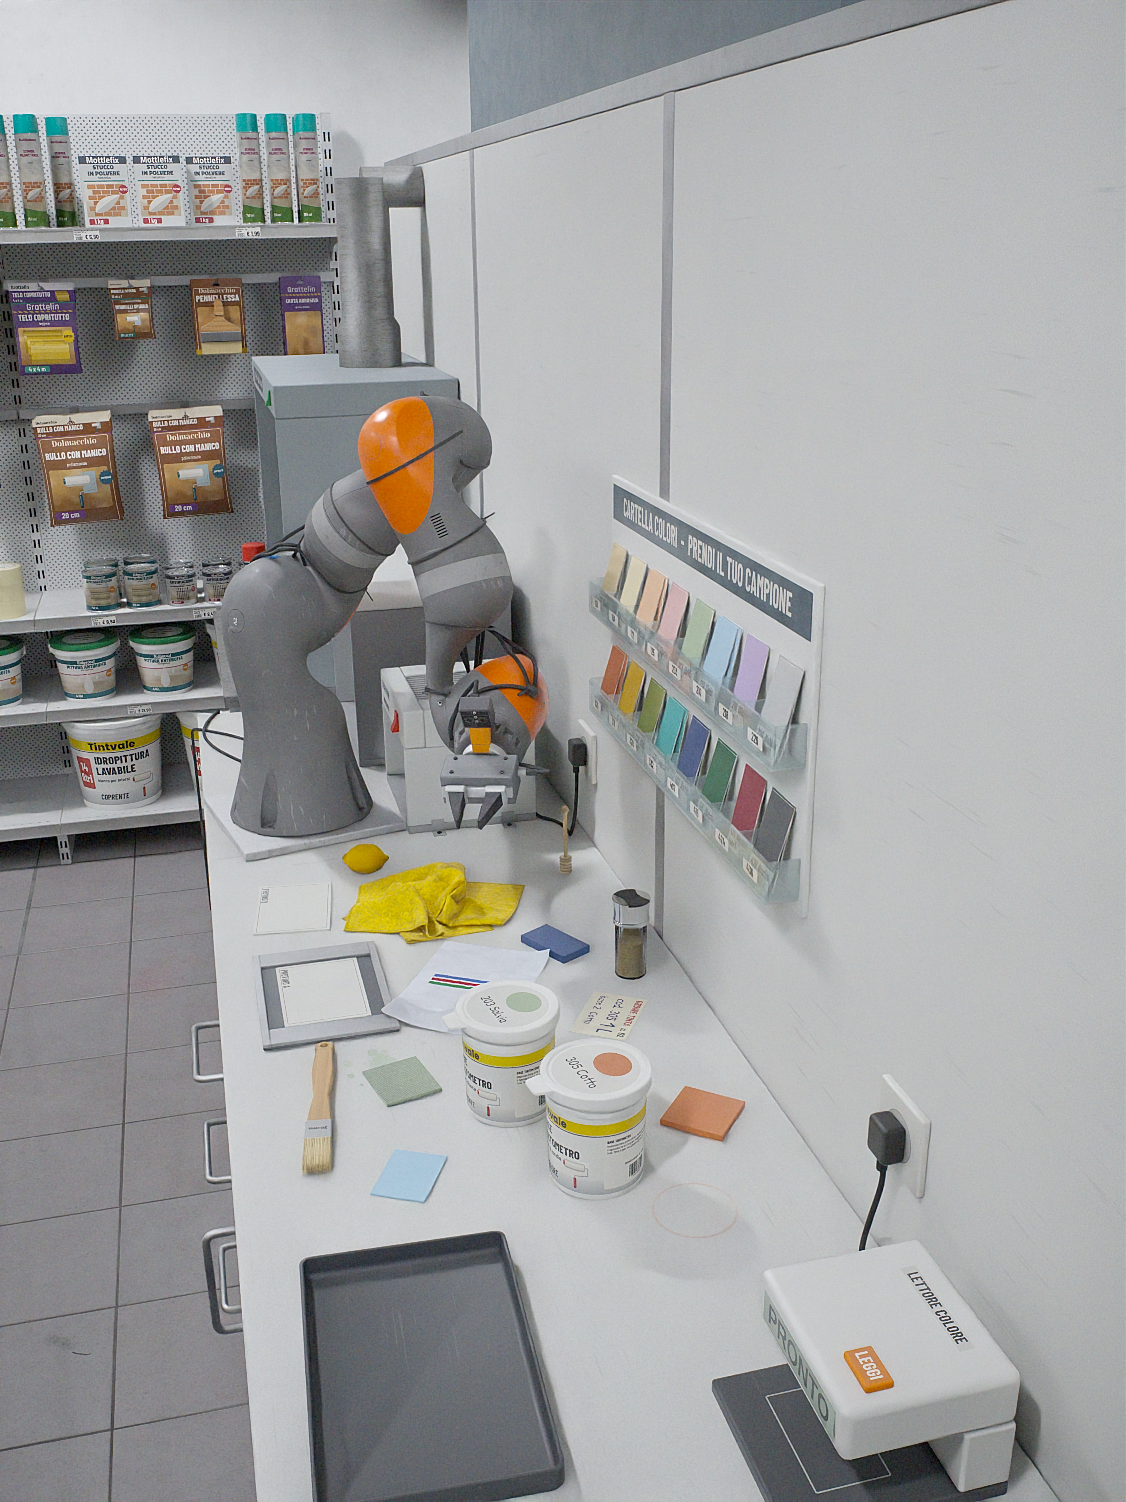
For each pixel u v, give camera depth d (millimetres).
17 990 3709
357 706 2640
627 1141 1460
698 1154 1548
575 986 1897
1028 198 992
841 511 1332
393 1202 1477
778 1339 1165
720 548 1626
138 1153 3043
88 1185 2941
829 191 1288
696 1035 1778
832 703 1394
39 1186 2938
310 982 1900
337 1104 1645
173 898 4218
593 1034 1780
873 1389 1061
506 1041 1549
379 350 3321
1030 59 971
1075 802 1012
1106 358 927
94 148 4184
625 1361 1263
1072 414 969
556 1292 1348
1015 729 1079
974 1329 1123
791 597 1444
